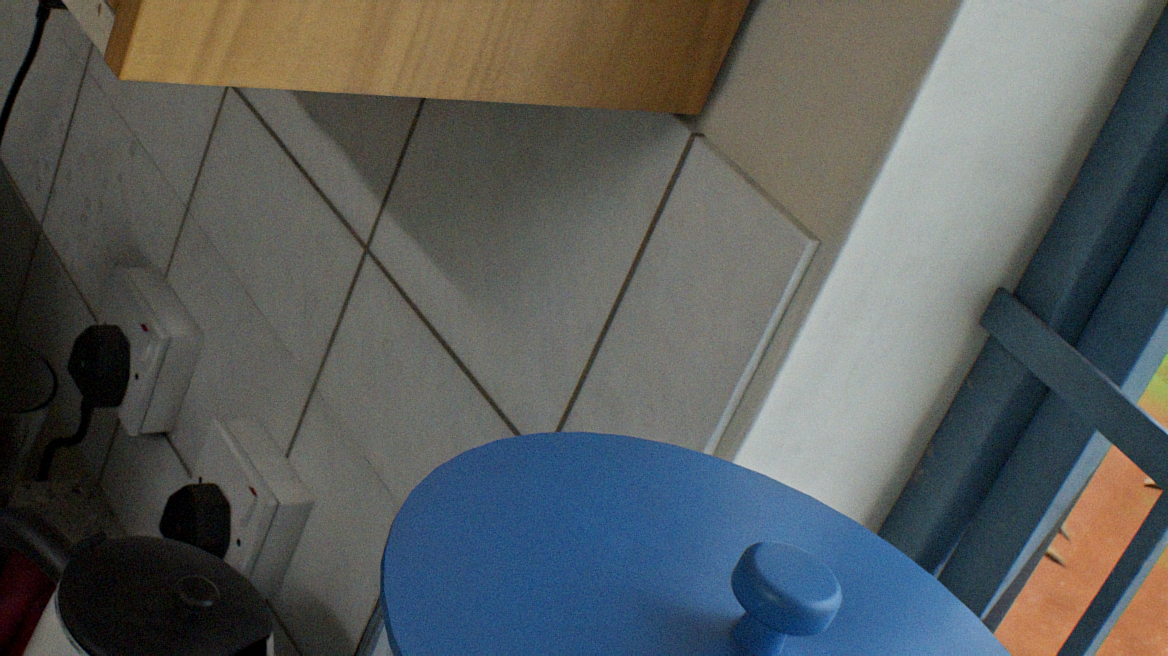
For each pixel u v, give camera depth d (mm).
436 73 801
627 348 927
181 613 991
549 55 823
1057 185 868
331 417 1157
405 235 1094
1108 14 813
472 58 805
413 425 1082
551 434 676
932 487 939
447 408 1054
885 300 856
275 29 753
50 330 1516
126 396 1318
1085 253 863
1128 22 823
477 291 1033
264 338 1228
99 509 1409
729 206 868
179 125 1335
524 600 574
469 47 801
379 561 1108
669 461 676
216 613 1002
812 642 591
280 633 1201
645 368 915
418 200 1084
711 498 654
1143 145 836
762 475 693
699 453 694
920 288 864
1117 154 849
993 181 843
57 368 1503
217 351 1281
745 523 645
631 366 924
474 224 1037
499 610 568
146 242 1374
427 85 802
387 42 780
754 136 866
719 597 599
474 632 558
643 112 921
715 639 578
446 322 1057
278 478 1178
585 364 954
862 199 810
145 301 1309
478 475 636
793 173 844
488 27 799
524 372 996
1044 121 835
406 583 576
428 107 1077
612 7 823
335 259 1157
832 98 824
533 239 993
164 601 997
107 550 1025
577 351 959
